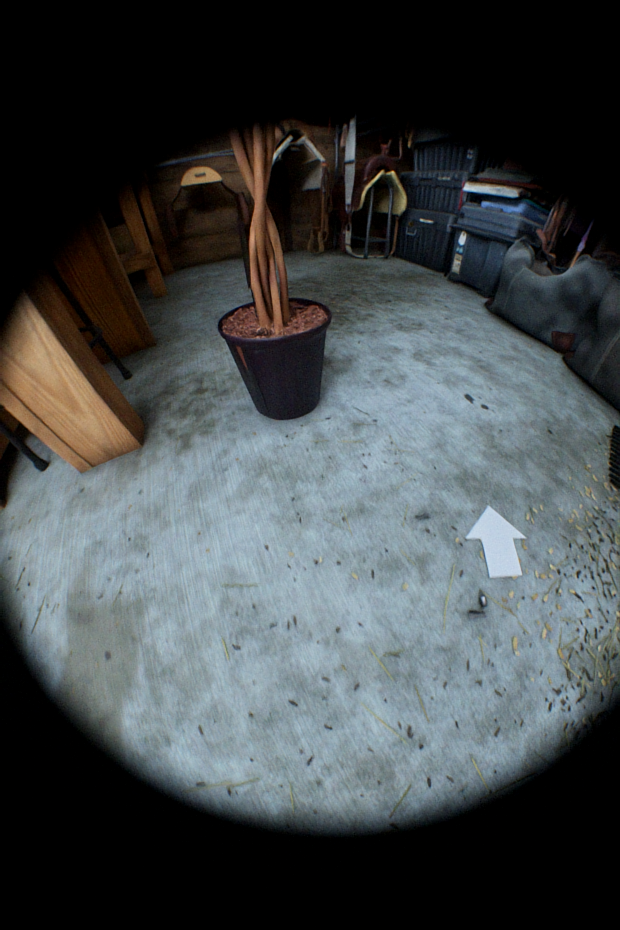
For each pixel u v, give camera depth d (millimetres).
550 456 515
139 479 443
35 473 439
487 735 225
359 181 1330
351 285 1219
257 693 260
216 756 208
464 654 291
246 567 359
